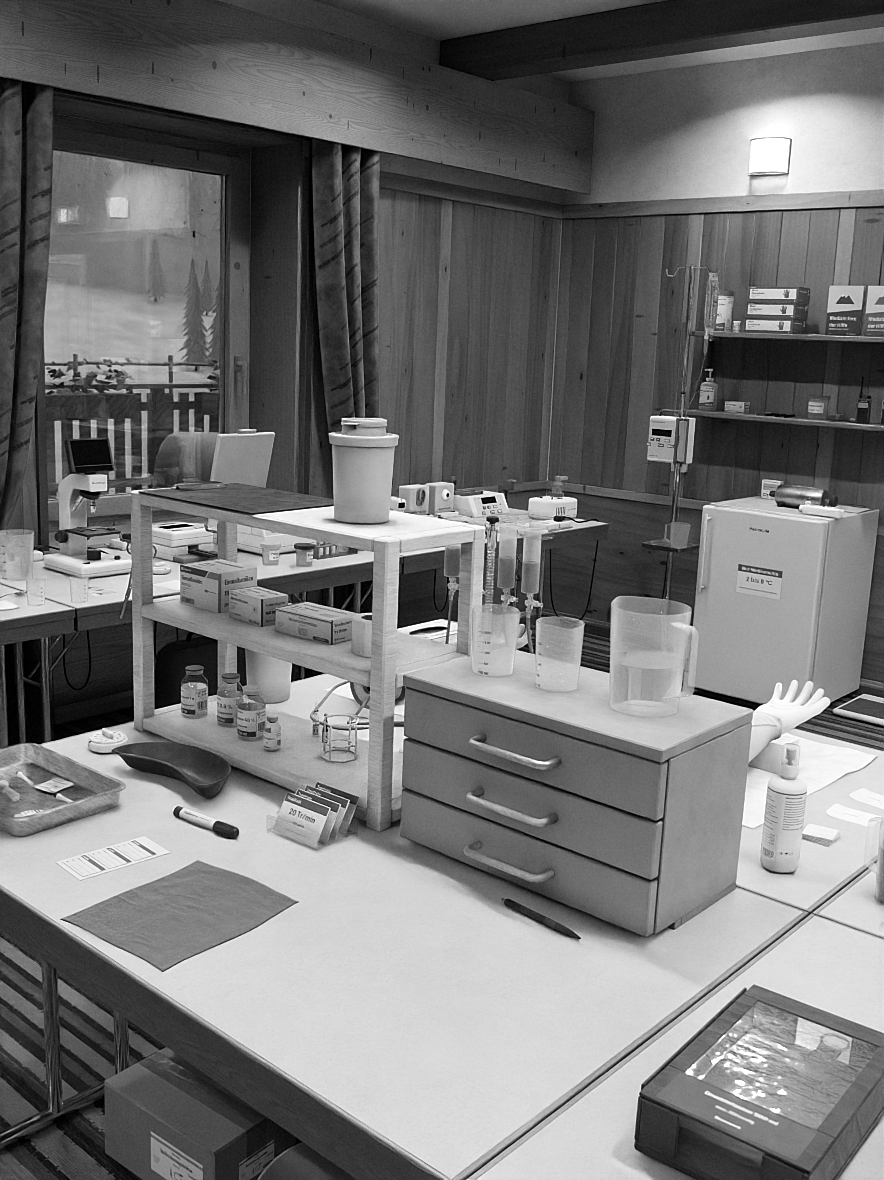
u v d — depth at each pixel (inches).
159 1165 80.39
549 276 237.12
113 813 72.98
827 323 197.74
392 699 70.65
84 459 140.56
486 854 65.48
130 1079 83.59
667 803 58.02
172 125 172.30
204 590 84.82
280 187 188.20
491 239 222.02
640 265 226.47
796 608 188.62
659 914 59.38
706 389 213.82
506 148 209.67
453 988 54.71
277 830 70.71
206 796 75.12
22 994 104.54
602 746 59.31
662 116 219.18
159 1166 80.40
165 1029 53.55
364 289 193.09
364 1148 44.84
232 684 93.59
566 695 64.98
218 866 66.33
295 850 68.82
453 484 199.49
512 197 224.08
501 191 221.90
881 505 201.12
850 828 75.00
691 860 61.07
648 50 179.05
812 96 199.78
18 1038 97.96
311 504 80.59
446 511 199.20
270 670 95.15
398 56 186.61
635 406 231.29
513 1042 50.60
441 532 71.68
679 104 216.54
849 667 201.70
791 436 210.46
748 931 61.12
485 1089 47.29
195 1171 77.87
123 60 150.95
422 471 218.26
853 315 194.74
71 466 139.27
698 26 170.78
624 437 233.89
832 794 80.75
